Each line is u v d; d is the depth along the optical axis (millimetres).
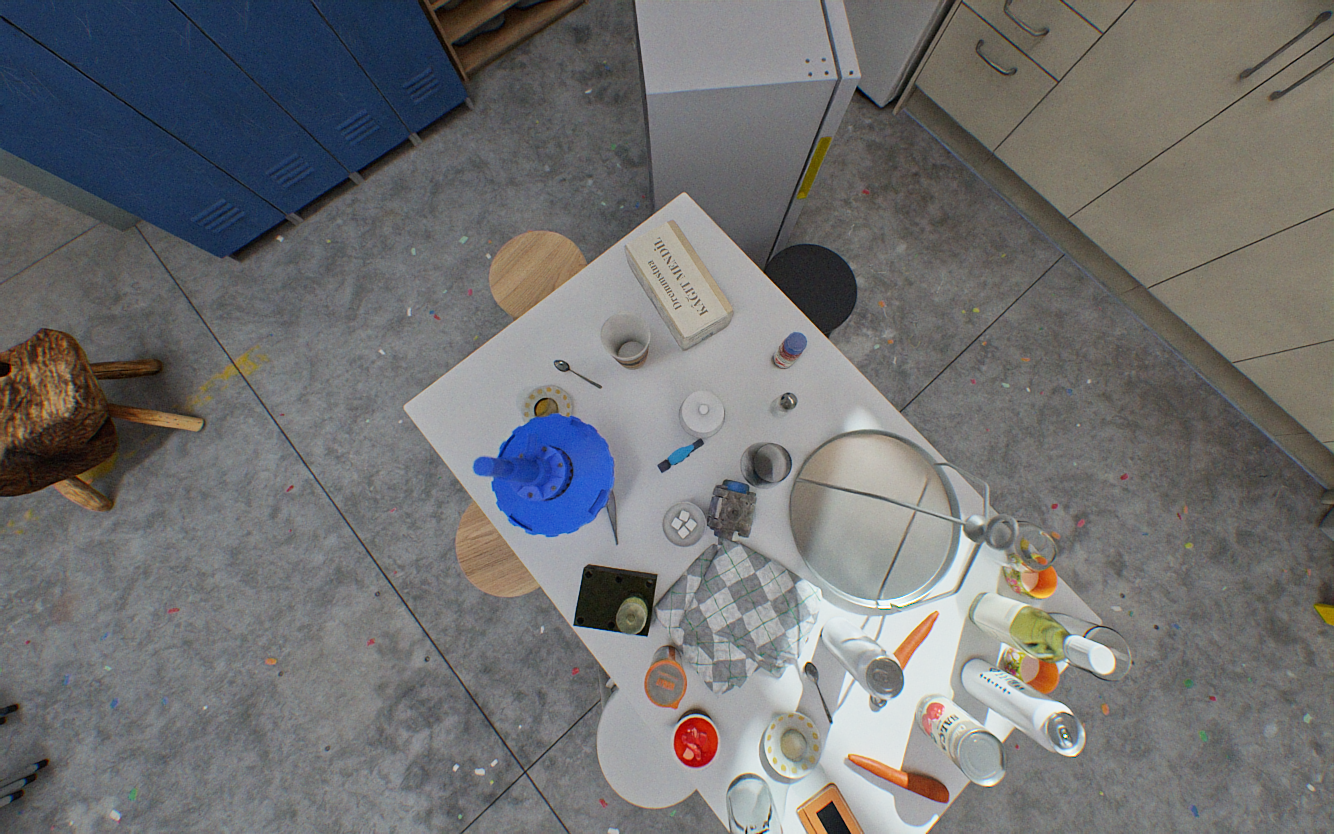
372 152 1622
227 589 1396
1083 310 1663
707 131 891
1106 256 1603
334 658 1364
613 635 707
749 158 981
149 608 1379
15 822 1259
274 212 1551
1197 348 1572
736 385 795
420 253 1642
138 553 1410
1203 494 1534
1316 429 1410
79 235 1624
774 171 1033
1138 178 1338
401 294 1608
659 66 802
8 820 1260
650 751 942
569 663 1377
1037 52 1325
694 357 804
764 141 937
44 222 1630
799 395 794
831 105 866
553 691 1361
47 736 1303
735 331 816
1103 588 1463
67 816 1265
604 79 1818
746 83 800
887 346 1615
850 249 1690
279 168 1460
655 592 722
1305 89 1002
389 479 1476
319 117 1428
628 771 933
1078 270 1697
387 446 1497
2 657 1342
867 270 1674
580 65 1829
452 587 1413
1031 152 1515
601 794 1309
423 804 1293
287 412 1512
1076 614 731
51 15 956
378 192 1689
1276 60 1006
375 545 1433
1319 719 1399
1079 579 1467
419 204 1683
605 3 1897
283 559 1417
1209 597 1465
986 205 1744
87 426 1242
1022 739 1366
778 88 813
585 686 1366
